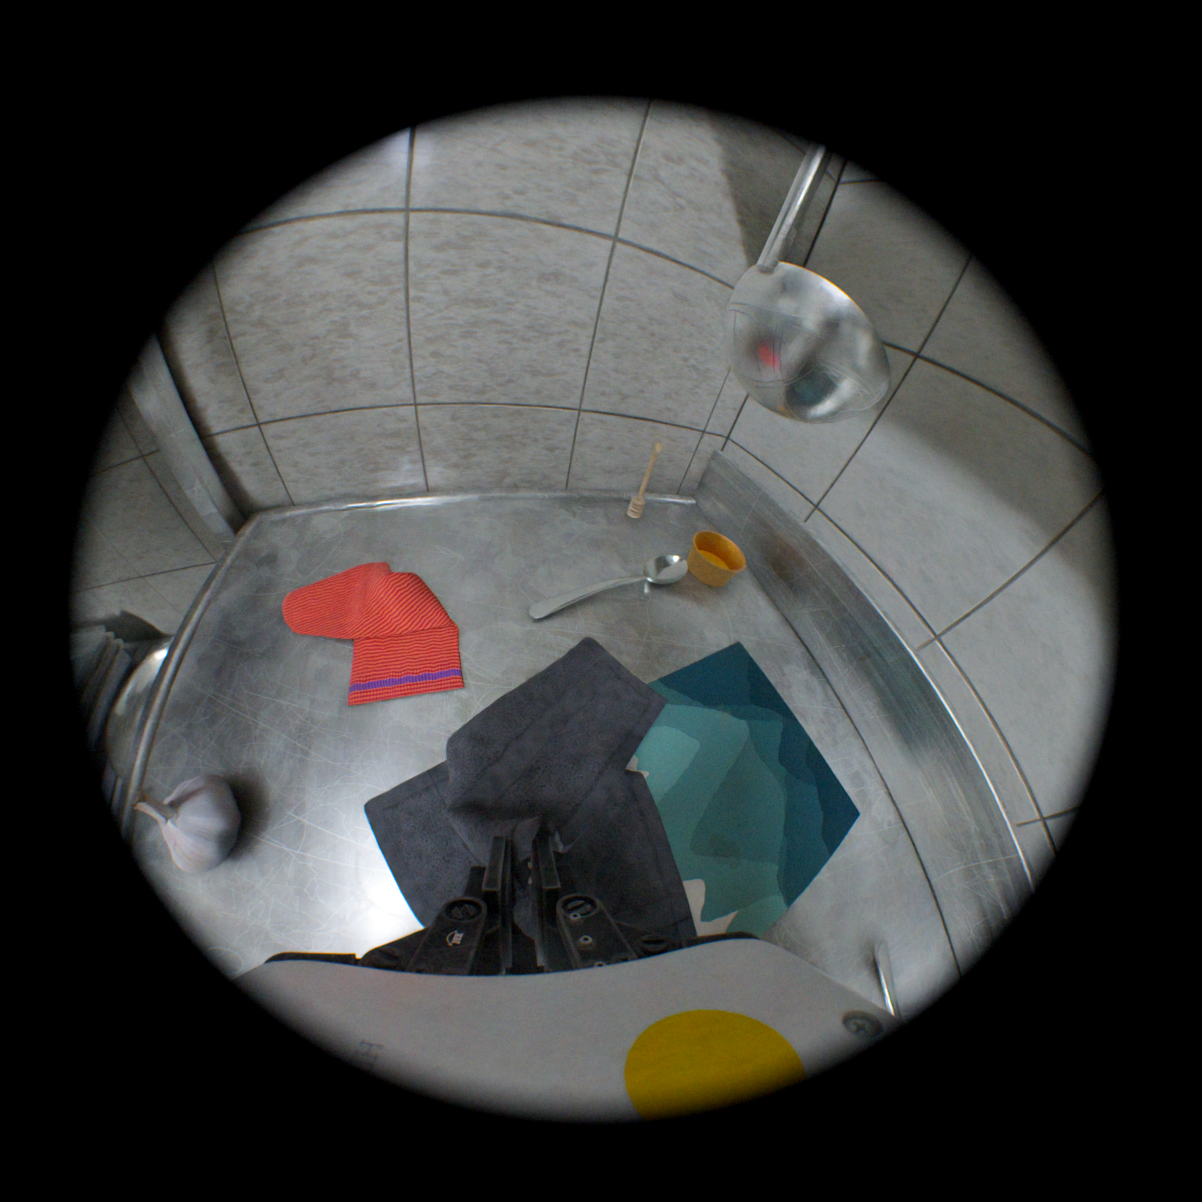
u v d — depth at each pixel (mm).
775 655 295
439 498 344
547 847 87
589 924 50
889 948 108
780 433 324
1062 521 82
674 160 114
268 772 130
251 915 73
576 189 135
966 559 159
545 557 318
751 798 192
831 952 114
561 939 51
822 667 293
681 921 127
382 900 110
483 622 249
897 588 225
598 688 221
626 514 409
